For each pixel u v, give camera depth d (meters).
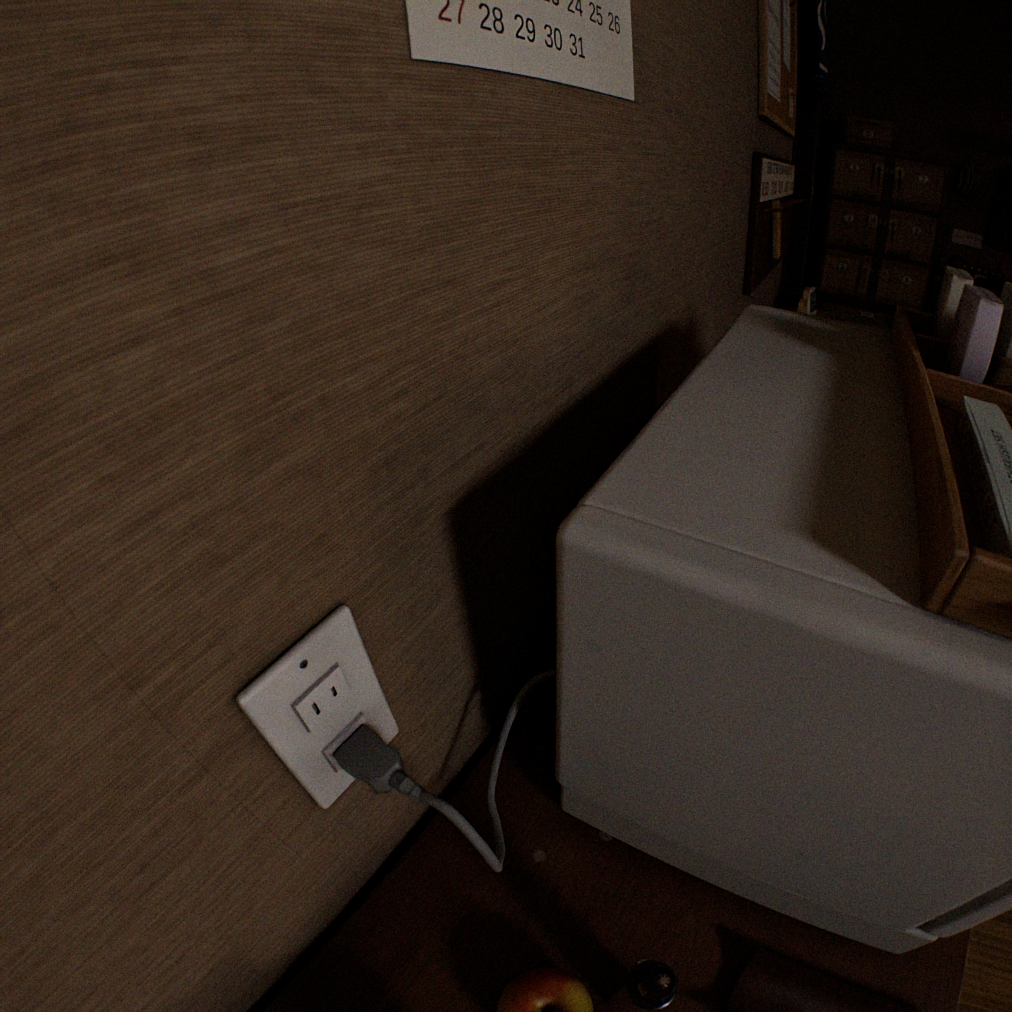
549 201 0.294
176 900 0.190
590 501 0.212
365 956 0.287
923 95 1.658
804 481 0.210
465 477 0.305
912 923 0.194
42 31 0.076
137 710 0.163
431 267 0.231
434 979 0.274
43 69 0.081
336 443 0.217
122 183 0.114
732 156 0.634
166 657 0.170
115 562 0.147
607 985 0.263
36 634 0.126
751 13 0.587
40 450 0.118
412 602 0.296
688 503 0.205
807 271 2.536
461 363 0.272
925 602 0.142
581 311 0.368
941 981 0.204
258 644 0.208
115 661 0.152
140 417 0.143
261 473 0.189
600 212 0.351
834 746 0.170
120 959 0.163
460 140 0.218
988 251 1.859
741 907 0.292
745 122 0.664
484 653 0.393
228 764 0.207
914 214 1.768
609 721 0.250
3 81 0.074
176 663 0.175
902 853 0.175
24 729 0.125
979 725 0.126
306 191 0.165
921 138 1.786
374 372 0.223
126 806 0.163
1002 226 1.709
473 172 0.233
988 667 0.121
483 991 0.266
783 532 0.185
